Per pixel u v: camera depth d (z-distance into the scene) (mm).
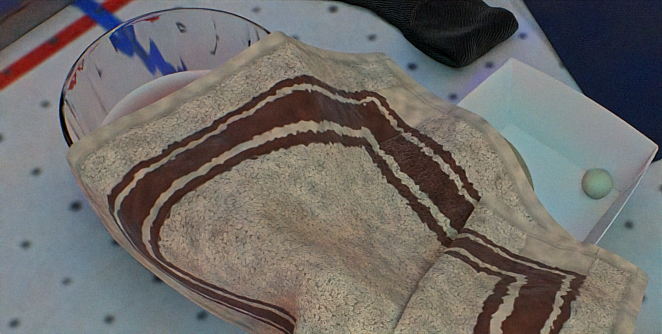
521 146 732
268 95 592
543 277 587
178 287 614
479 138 646
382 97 673
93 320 644
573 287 576
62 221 675
